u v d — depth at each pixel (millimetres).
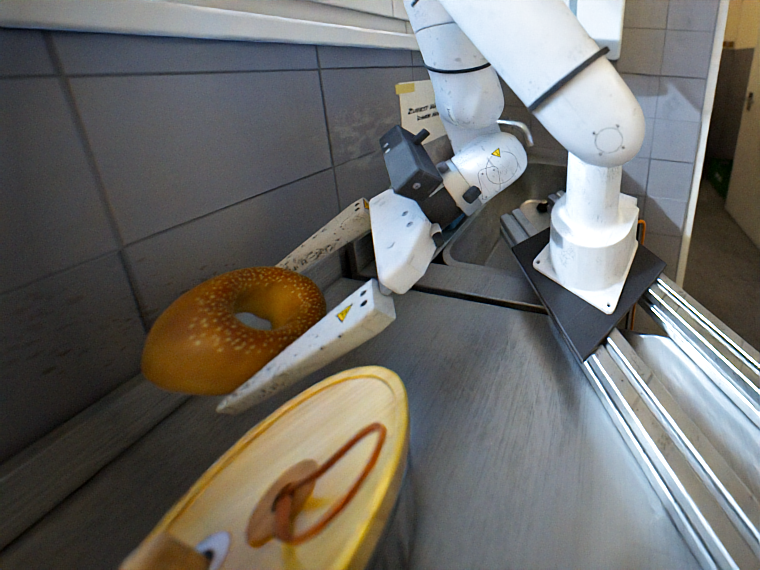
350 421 144
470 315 300
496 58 170
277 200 286
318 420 143
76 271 178
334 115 339
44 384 170
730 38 2718
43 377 170
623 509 176
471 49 274
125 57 189
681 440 190
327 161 335
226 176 245
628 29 739
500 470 190
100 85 181
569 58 165
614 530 168
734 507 160
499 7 157
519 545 161
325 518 101
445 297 320
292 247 304
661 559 160
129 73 191
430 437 204
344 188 360
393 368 246
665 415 200
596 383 235
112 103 186
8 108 154
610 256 286
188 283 227
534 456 197
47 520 159
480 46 173
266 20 252
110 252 190
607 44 638
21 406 164
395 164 218
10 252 157
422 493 178
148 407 196
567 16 169
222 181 243
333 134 339
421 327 284
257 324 257
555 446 203
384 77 410
